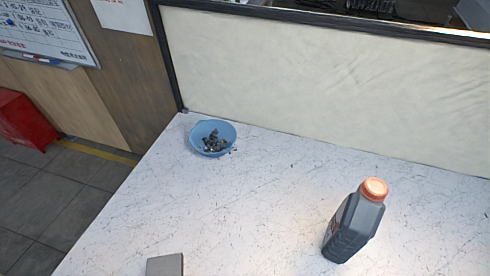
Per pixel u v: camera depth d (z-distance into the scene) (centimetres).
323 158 114.5
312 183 105.0
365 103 98.4
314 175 107.8
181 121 130.9
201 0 87.0
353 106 101.4
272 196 100.5
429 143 103.1
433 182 105.9
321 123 113.3
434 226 92.5
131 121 174.2
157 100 147.2
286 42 90.4
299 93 105.3
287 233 90.1
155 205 97.3
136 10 105.6
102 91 158.5
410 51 79.3
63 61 145.4
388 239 88.9
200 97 126.6
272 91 108.9
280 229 91.1
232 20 90.4
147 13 105.3
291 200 99.4
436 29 71.7
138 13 106.4
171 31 102.2
